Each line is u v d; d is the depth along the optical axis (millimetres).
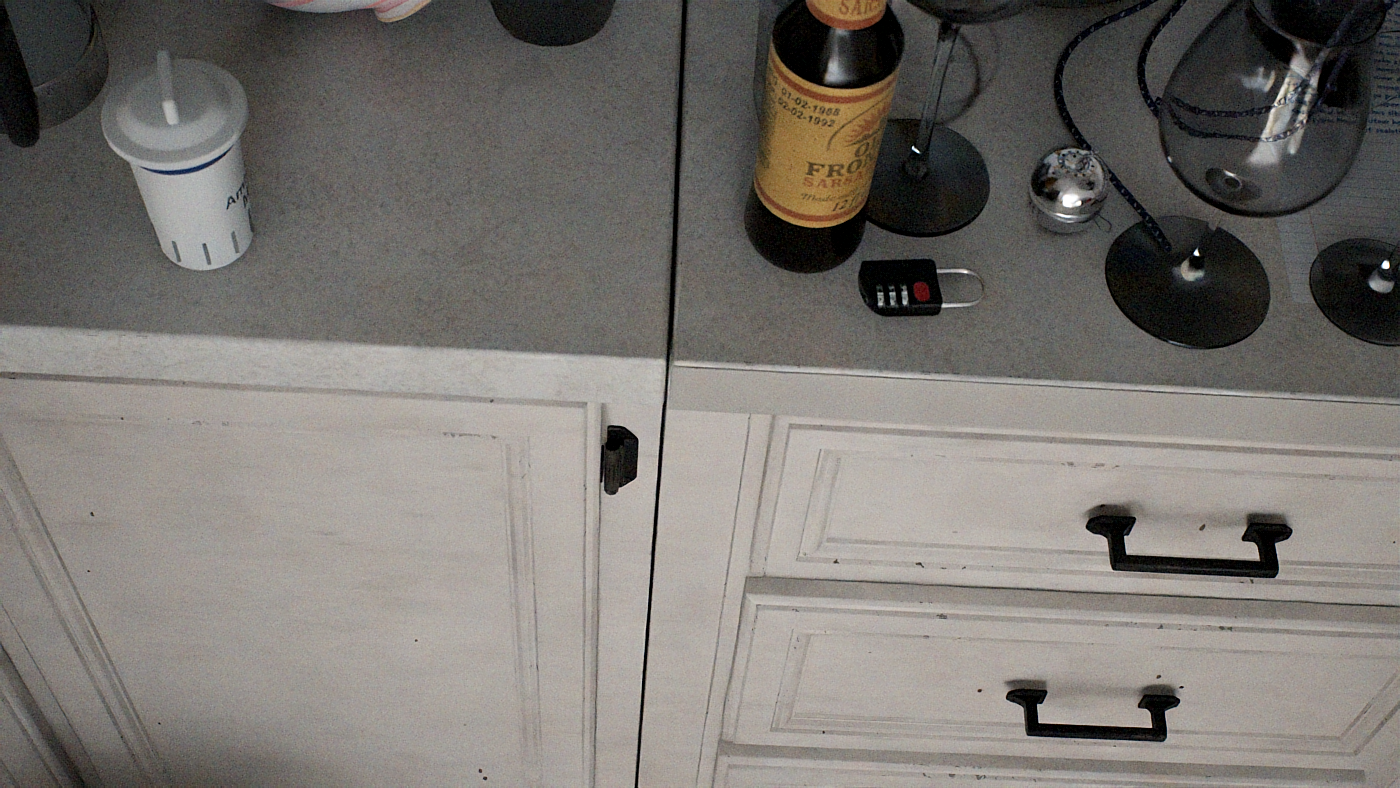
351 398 949
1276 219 951
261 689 1273
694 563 1129
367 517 1068
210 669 1248
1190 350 898
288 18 994
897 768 1352
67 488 1049
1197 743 1296
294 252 901
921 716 1283
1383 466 980
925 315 894
